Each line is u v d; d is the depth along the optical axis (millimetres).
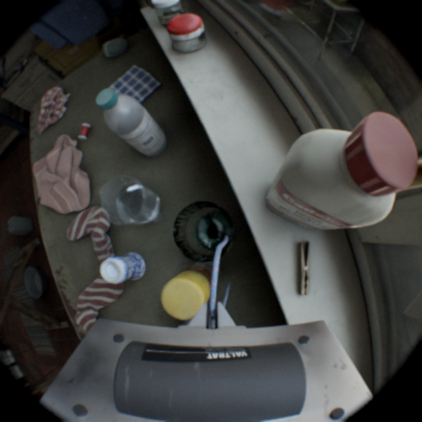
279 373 60
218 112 320
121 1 717
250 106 313
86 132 572
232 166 309
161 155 542
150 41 593
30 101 1491
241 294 484
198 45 324
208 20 343
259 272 482
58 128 618
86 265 553
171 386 58
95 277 545
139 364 65
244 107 314
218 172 516
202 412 52
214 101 322
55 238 579
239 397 55
